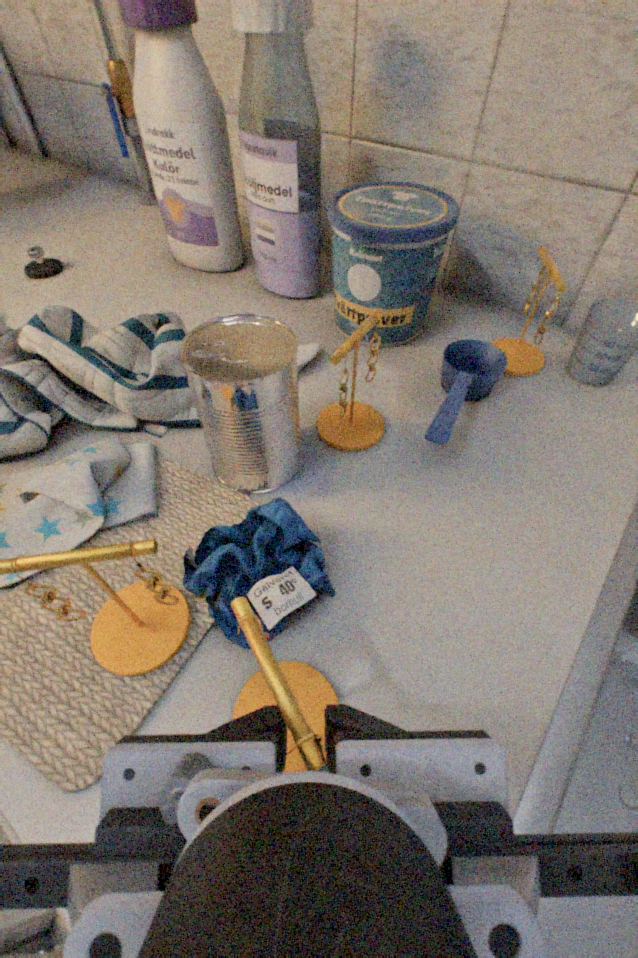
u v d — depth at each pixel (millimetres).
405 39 403
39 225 663
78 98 714
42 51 697
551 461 356
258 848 64
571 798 427
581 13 328
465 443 370
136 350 391
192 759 102
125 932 77
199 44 528
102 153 764
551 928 371
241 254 558
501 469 351
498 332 474
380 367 436
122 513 316
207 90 429
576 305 457
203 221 510
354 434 369
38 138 852
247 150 424
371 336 447
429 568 297
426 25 388
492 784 106
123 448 353
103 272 567
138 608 271
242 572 276
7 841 921
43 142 851
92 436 379
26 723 236
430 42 393
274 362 265
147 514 319
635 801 425
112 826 97
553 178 401
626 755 449
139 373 390
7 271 570
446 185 460
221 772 92
